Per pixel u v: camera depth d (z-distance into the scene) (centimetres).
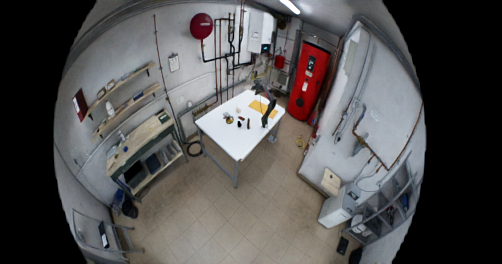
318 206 166.6
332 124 122.4
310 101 270.7
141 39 84.6
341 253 96.3
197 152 230.5
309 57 205.0
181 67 158.5
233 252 126.4
